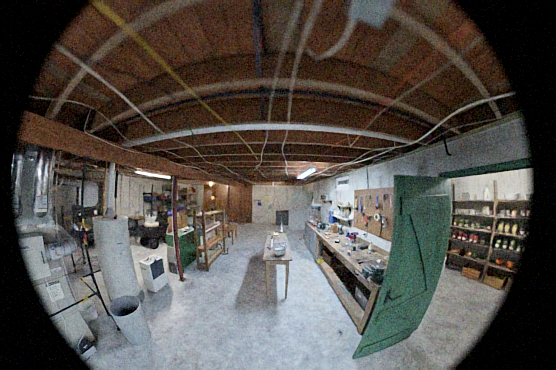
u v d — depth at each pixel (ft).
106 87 1.378
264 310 5.096
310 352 2.600
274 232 10.633
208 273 8.035
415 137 2.920
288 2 0.823
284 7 0.902
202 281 6.959
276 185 26.782
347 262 5.403
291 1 0.806
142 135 3.071
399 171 4.522
